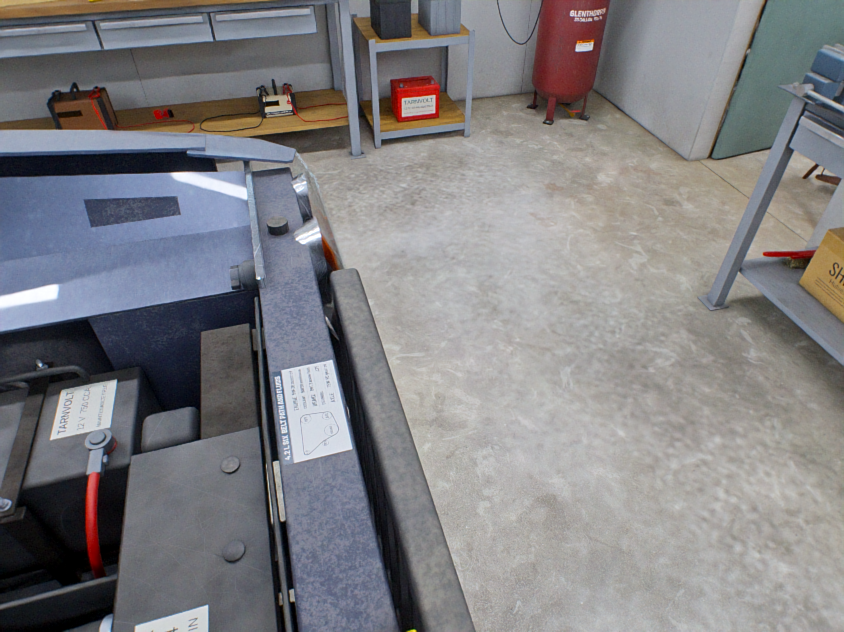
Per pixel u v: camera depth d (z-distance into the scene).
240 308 0.830
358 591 0.432
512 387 2.083
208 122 3.259
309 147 3.476
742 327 2.328
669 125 3.465
